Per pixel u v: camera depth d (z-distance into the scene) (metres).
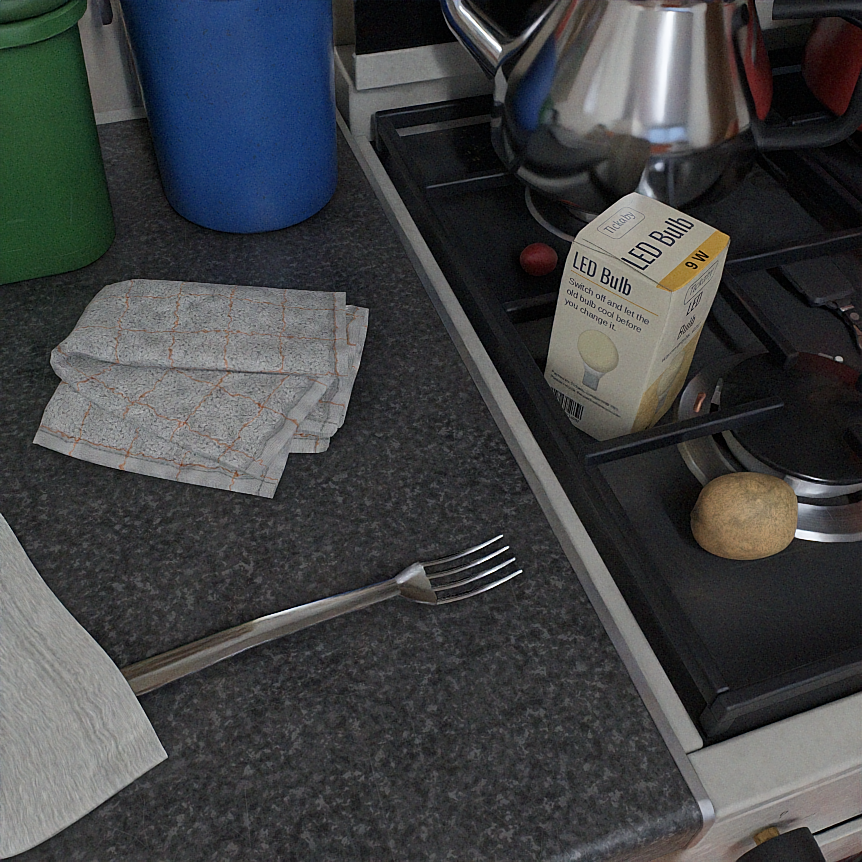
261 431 0.465
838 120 0.563
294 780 0.367
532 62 0.549
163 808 0.358
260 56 0.507
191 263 0.578
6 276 0.553
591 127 0.533
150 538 0.441
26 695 0.384
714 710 0.382
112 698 0.381
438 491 0.465
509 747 0.378
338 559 0.436
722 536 0.435
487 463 0.478
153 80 0.529
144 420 0.464
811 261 0.597
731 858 0.457
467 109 0.688
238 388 0.479
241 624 0.400
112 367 0.486
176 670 0.389
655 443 0.461
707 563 0.459
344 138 0.679
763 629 0.435
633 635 0.423
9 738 0.370
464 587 0.428
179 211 0.602
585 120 0.532
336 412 0.484
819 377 0.513
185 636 0.407
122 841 0.350
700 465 0.497
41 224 0.533
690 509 0.481
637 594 0.446
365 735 0.380
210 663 0.390
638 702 0.393
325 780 0.367
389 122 0.661
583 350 0.474
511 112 0.569
